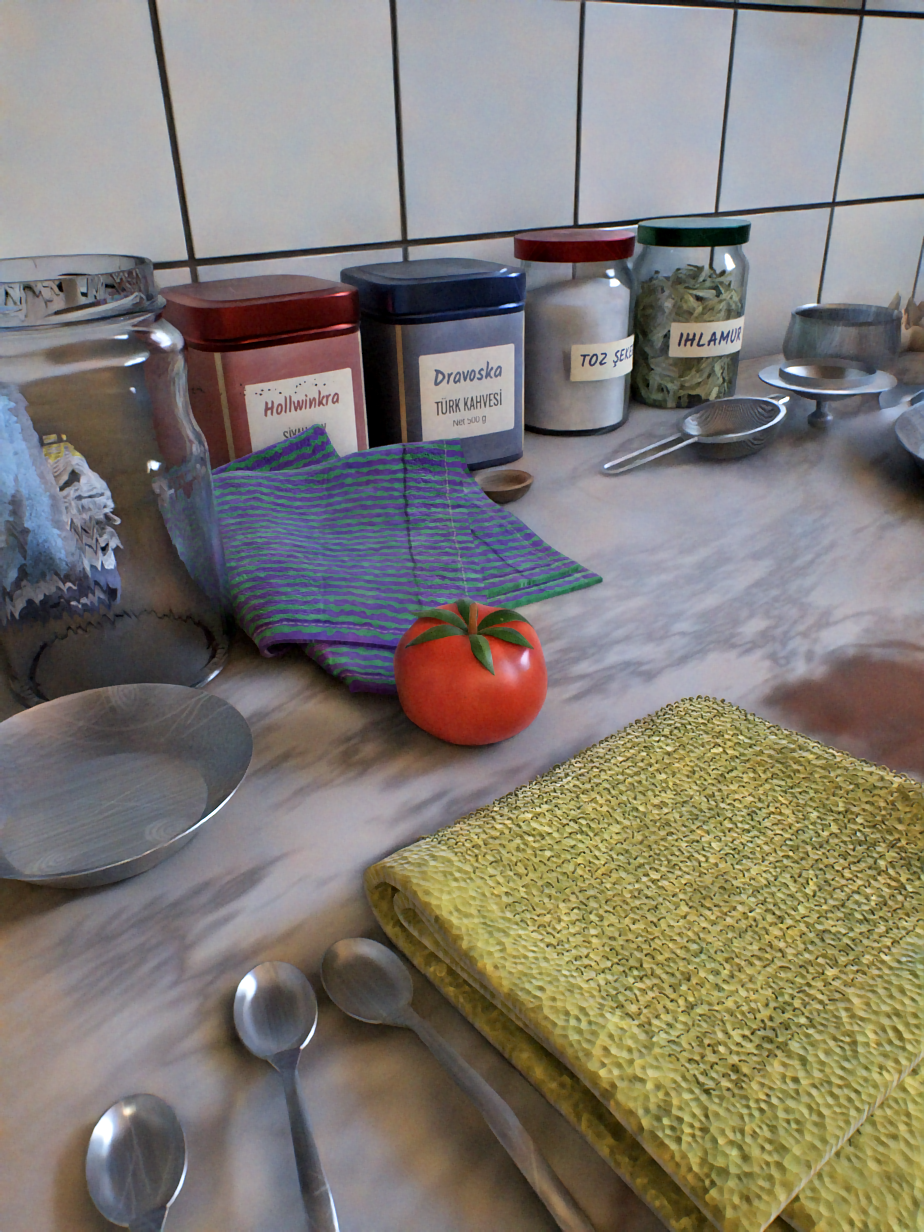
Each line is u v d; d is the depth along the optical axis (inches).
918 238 37.11
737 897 9.39
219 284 21.28
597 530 20.06
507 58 24.99
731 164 30.54
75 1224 7.45
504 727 12.42
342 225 24.35
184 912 10.44
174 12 20.47
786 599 16.92
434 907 9.03
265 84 22.03
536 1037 8.54
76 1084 8.56
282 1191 7.64
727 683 14.42
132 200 21.47
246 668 15.22
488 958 8.62
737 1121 7.16
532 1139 7.98
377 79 23.37
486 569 17.65
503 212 26.73
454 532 18.36
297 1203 7.55
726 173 30.57
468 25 24.07
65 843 11.29
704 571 18.07
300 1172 7.29
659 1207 7.28
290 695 14.44
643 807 10.57
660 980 8.49
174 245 22.34
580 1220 7.18
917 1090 7.63
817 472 23.02
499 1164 7.80
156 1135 8.04
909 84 33.48
